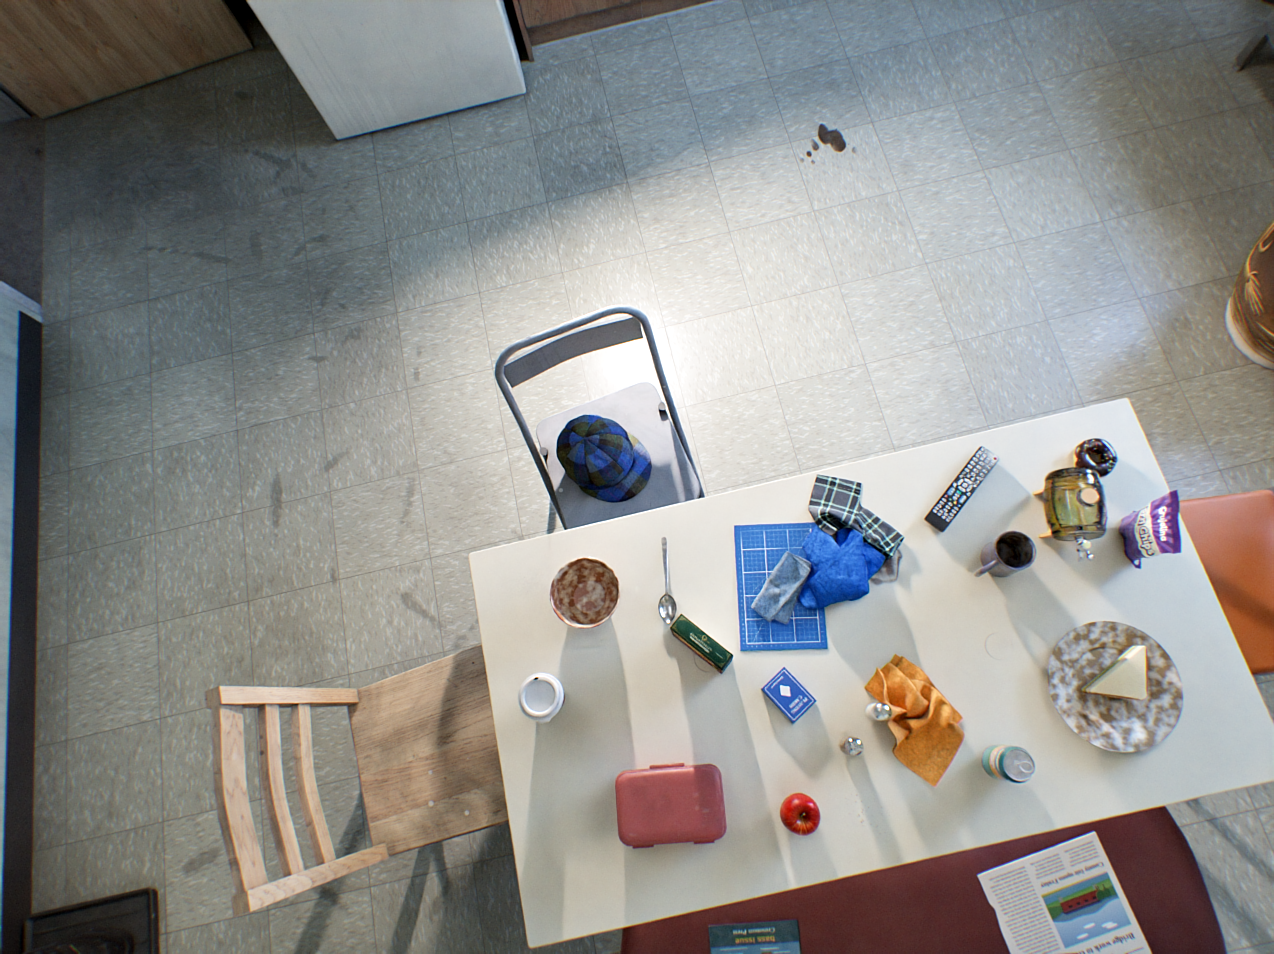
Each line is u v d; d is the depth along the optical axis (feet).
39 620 8.534
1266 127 8.953
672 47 10.032
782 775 5.165
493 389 8.856
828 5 10.006
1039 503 5.531
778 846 5.045
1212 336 8.295
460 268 9.356
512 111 9.962
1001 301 8.622
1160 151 8.983
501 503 8.455
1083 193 8.915
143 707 8.154
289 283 9.508
